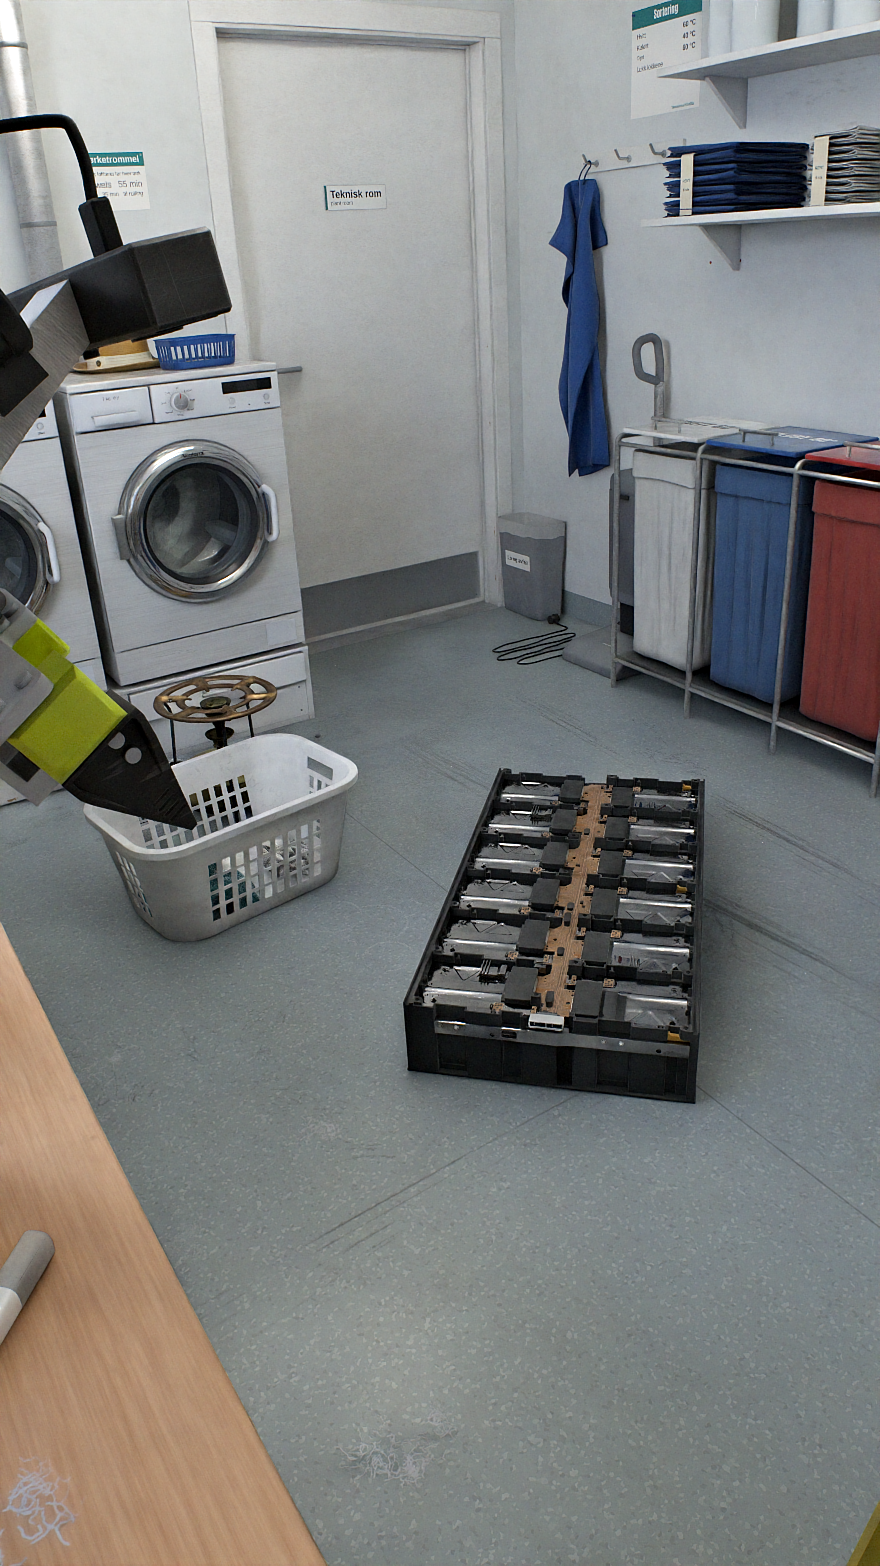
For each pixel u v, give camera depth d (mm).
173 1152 1782
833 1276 1492
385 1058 1970
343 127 3506
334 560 4067
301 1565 377
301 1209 1659
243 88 3294
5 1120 594
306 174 3497
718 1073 1884
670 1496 1232
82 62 2959
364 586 4177
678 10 3026
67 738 309
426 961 1968
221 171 3260
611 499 3604
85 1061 2002
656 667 3395
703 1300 1472
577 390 3674
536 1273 1530
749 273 3098
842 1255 1523
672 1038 1771
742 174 2710
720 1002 2062
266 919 2413
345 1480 1271
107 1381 447
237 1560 379
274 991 2171
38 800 333
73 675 306
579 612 4243
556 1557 1178
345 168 3559
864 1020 1988
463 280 3944
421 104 3619
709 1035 1977
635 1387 1361
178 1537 387
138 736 350
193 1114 1862
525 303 3990
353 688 3693
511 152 3773
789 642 2964
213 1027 2076
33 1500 401
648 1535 1193
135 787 355
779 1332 1419
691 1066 1781
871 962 2147
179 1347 461
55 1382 447
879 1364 1365
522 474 4294
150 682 3135
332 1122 1828
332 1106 1863
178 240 320
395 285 3807
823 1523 1190
